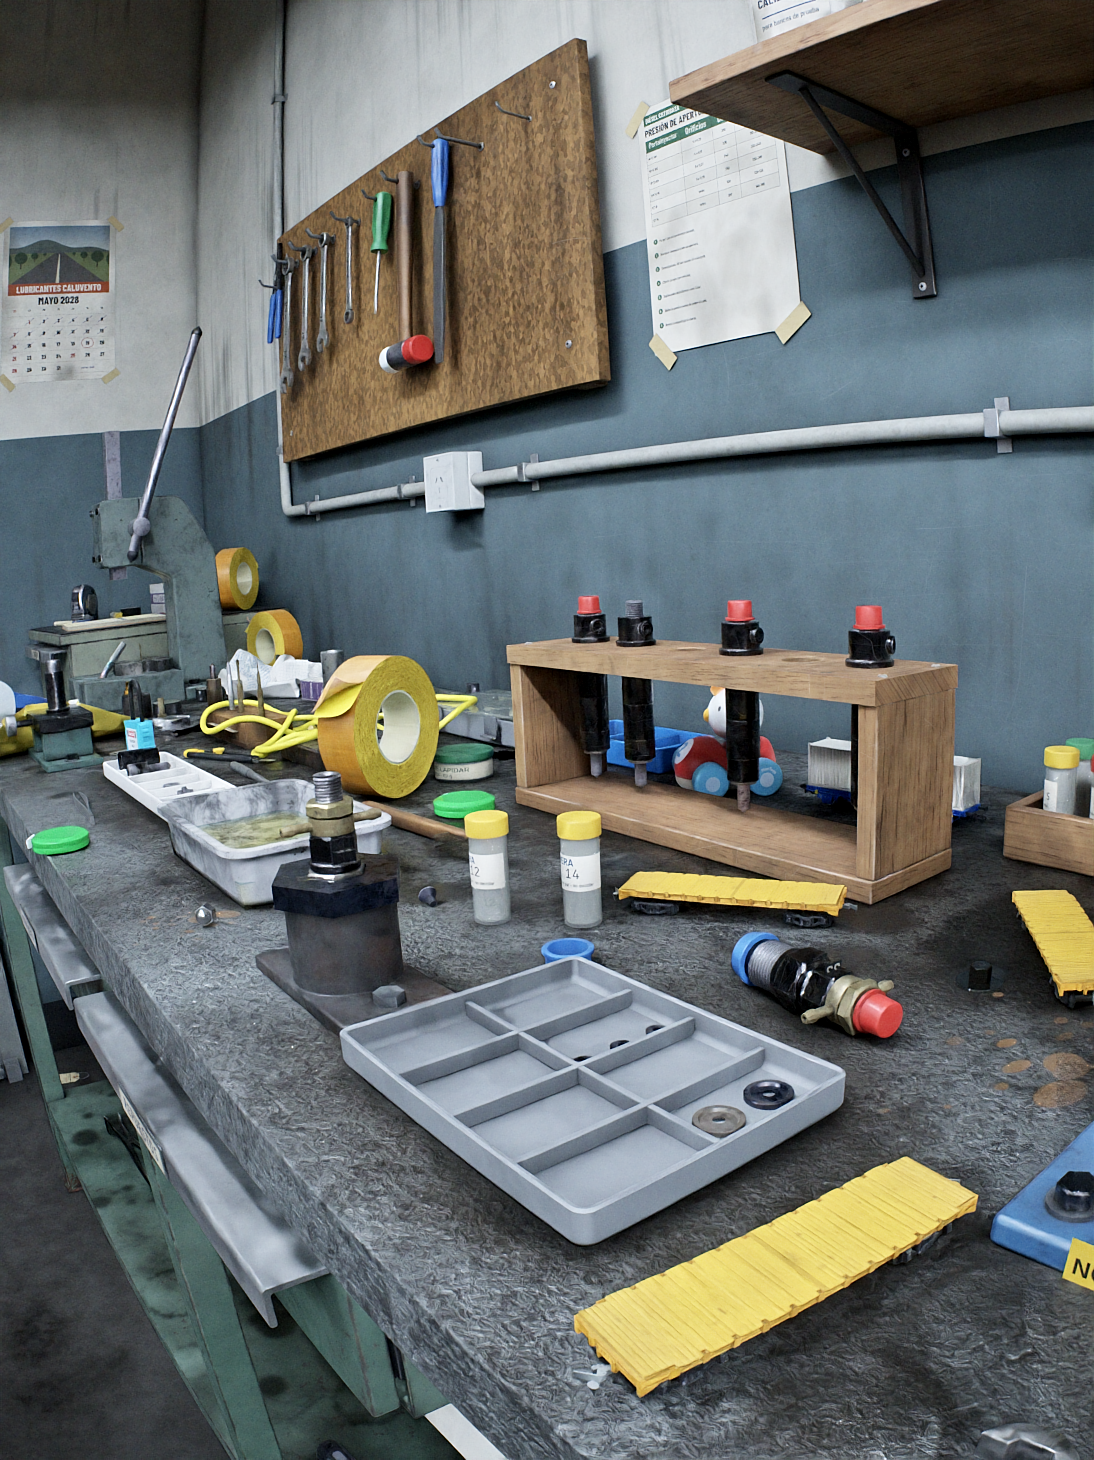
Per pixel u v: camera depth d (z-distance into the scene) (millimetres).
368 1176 344
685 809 765
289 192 1794
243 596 1975
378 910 485
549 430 1263
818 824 703
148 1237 1301
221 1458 1087
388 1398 422
